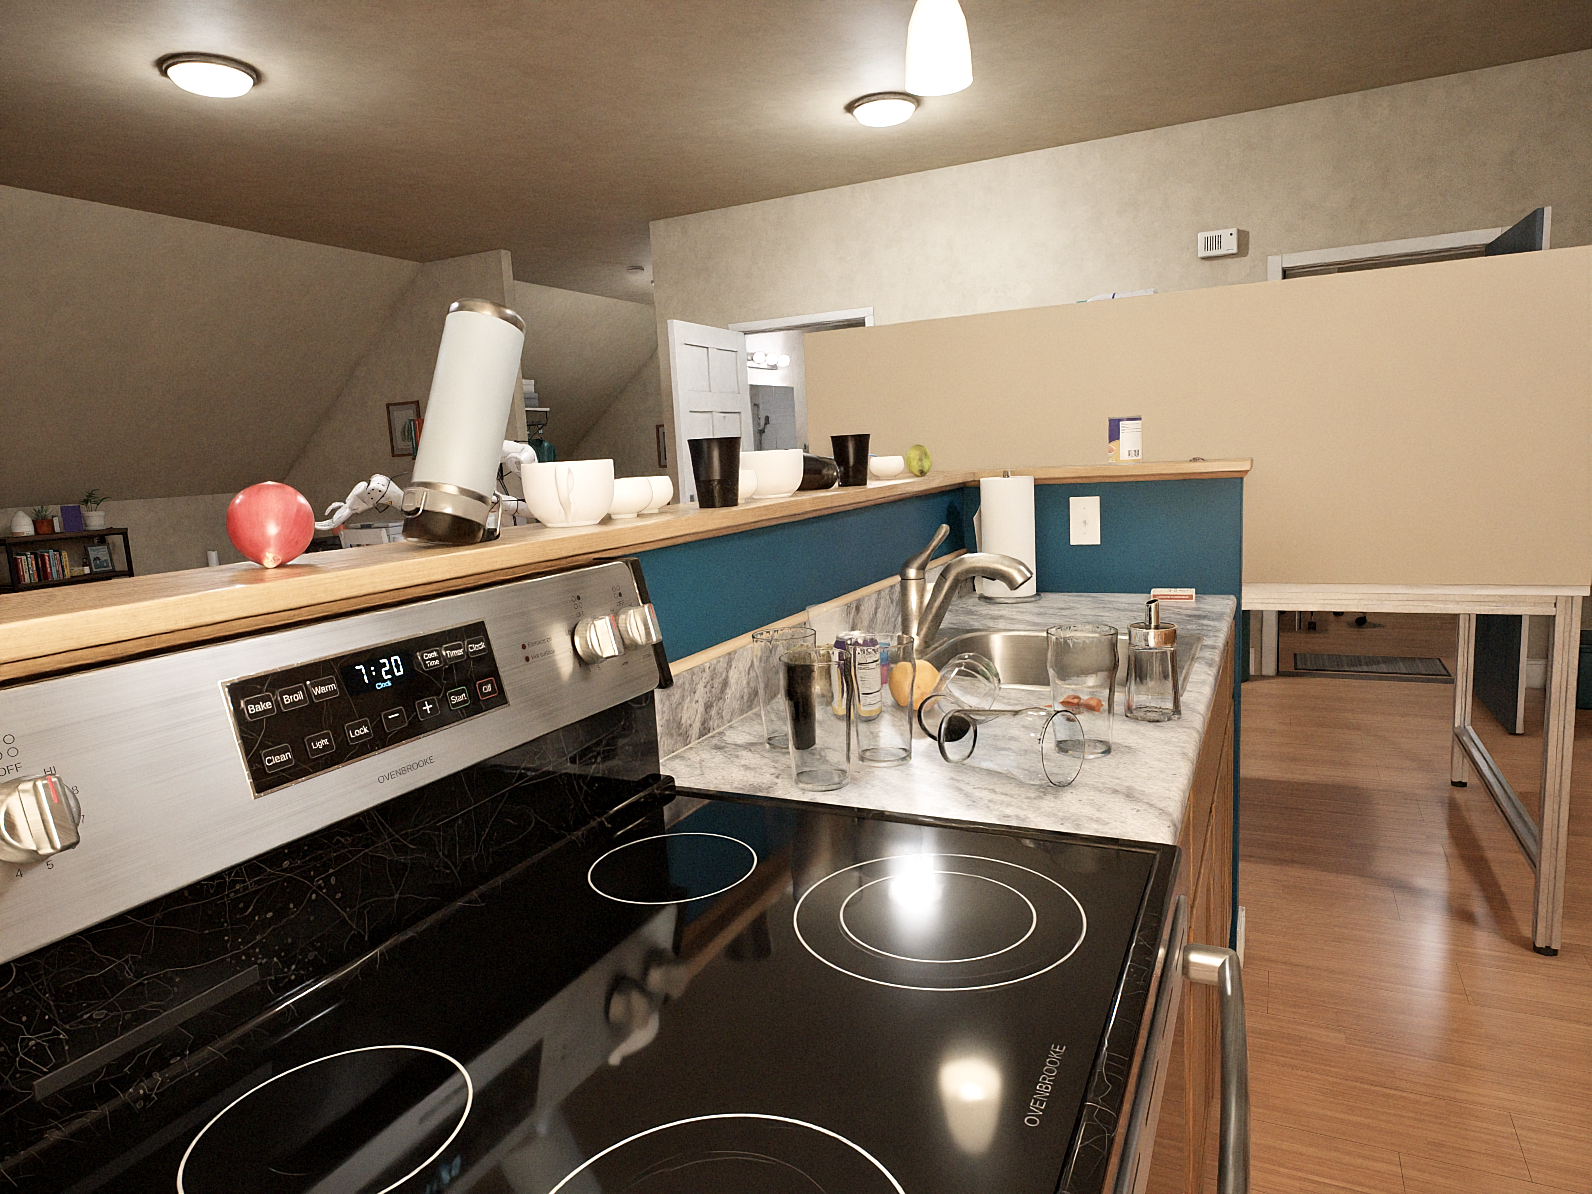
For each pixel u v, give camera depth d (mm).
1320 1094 1920
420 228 6183
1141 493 2309
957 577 1743
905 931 770
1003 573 1698
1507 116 4362
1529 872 2792
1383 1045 2059
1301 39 3925
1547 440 2193
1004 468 2538
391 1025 679
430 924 806
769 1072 605
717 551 1412
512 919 828
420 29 3398
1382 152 4582
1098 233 5174
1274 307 2381
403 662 798
